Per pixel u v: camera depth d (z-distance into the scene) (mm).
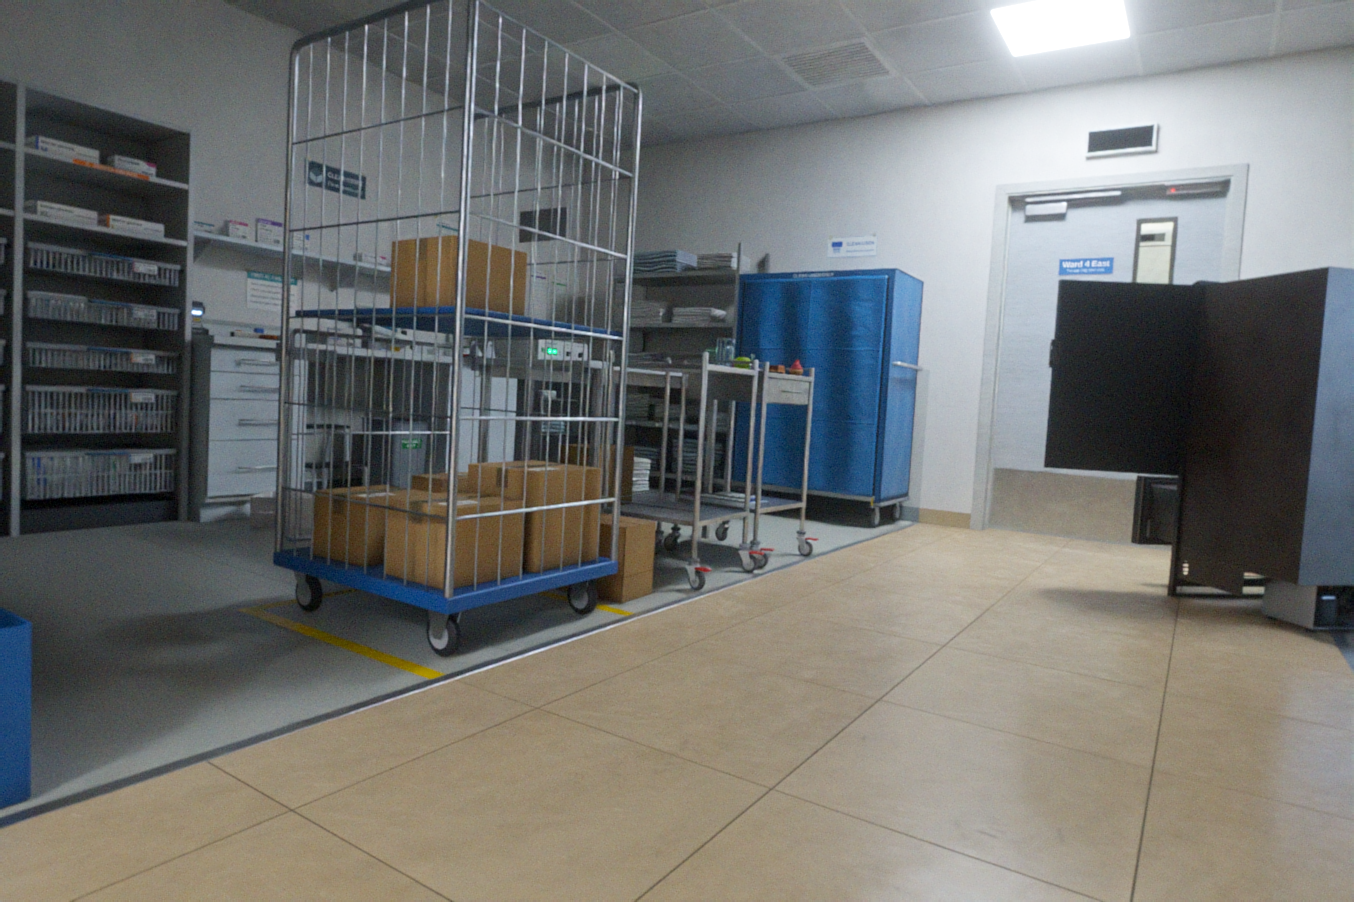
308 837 1283
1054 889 1254
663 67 4857
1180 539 3429
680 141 6253
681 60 4746
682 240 6281
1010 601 3198
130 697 1784
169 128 3722
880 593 3214
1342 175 4090
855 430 4878
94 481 3588
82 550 3166
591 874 1229
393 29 4527
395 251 2174
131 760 1498
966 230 5115
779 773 1602
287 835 1285
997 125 5002
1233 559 3168
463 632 2402
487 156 5906
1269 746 1866
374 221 2221
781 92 5151
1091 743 1832
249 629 2311
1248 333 3146
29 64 3612
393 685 1950
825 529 4796
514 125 2145
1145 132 4531
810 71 4975
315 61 4746
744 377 3613
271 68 4532
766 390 3532
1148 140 4524
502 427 5445
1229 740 1890
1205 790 1623
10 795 1311
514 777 1523
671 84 5121
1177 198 4577
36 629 2199
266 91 4519
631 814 1413
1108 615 3053
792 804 1480
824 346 5006
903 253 5338
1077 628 2839
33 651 2030
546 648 2296
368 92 5053
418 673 2039
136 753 1527
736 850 1317
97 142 3840
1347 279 2854
